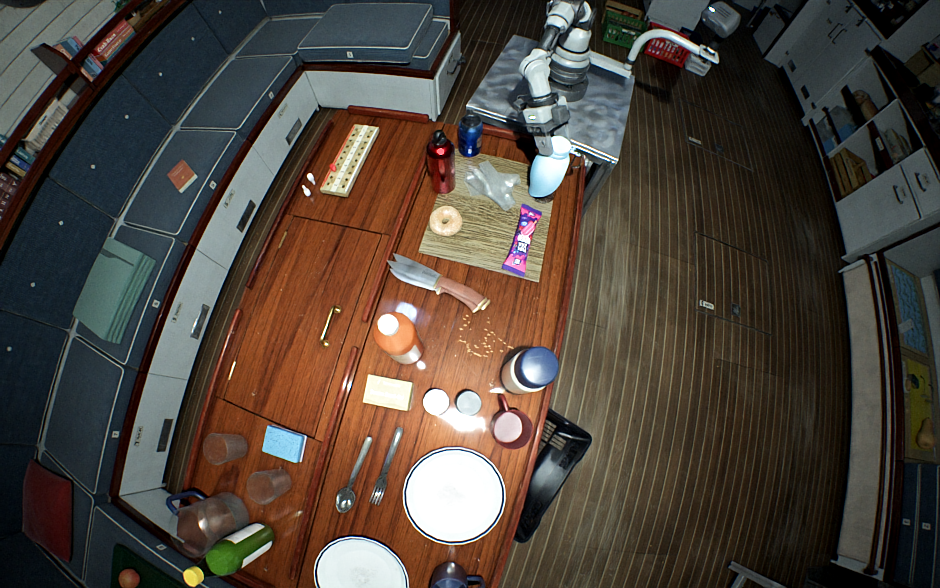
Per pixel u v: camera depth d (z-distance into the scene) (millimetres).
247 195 1599
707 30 2403
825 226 1718
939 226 873
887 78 1133
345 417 752
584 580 1215
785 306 1552
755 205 1754
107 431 996
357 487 706
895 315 1121
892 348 1105
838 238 1690
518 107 729
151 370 1201
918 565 647
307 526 667
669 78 2098
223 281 1594
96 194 1116
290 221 903
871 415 1126
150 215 1275
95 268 1094
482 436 737
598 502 1321
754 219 1723
